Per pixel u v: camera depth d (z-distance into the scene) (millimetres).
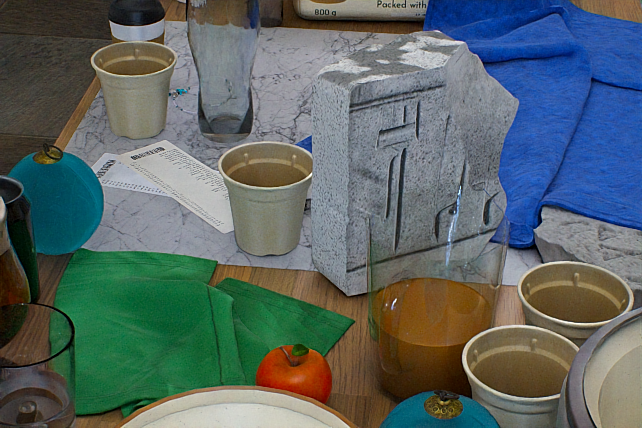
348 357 1179
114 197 1408
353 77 1157
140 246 1327
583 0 1894
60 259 1307
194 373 1145
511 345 1079
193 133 1533
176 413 974
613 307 1138
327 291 1266
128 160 1474
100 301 1243
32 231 1200
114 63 1534
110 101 1498
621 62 1689
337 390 1139
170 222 1367
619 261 1230
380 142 1183
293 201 1283
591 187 1334
